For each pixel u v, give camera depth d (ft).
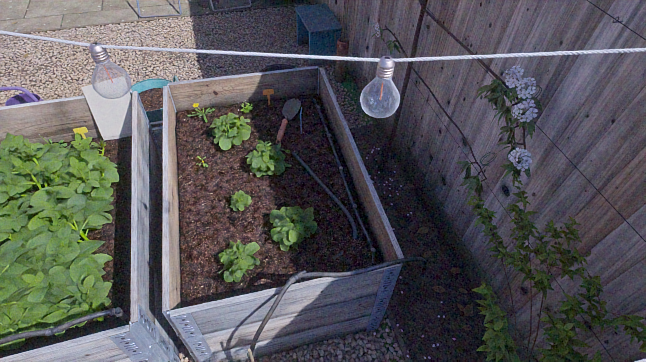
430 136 6.697
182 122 6.651
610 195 3.686
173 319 4.078
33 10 11.317
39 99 7.841
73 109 6.246
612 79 3.444
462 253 6.452
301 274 4.203
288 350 5.672
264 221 5.480
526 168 3.959
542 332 4.953
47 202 5.265
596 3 3.464
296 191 5.800
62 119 6.315
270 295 4.244
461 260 6.527
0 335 4.128
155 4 11.842
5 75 9.395
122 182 6.094
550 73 4.077
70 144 5.978
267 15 11.704
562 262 3.713
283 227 5.133
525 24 4.279
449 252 6.813
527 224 3.896
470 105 5.515
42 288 4.285
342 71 9.490
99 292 4.758
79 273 4.619
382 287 4.843
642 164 3.342
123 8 11.613
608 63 3.481
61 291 4.549
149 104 7.994
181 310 4.080
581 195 4.022
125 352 4.240
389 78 1.878
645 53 3.154
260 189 5.847
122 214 5.710
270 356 5.634
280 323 4.879
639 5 3.132
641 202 3.450
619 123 3.457
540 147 4.416
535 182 4.571
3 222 4.885
